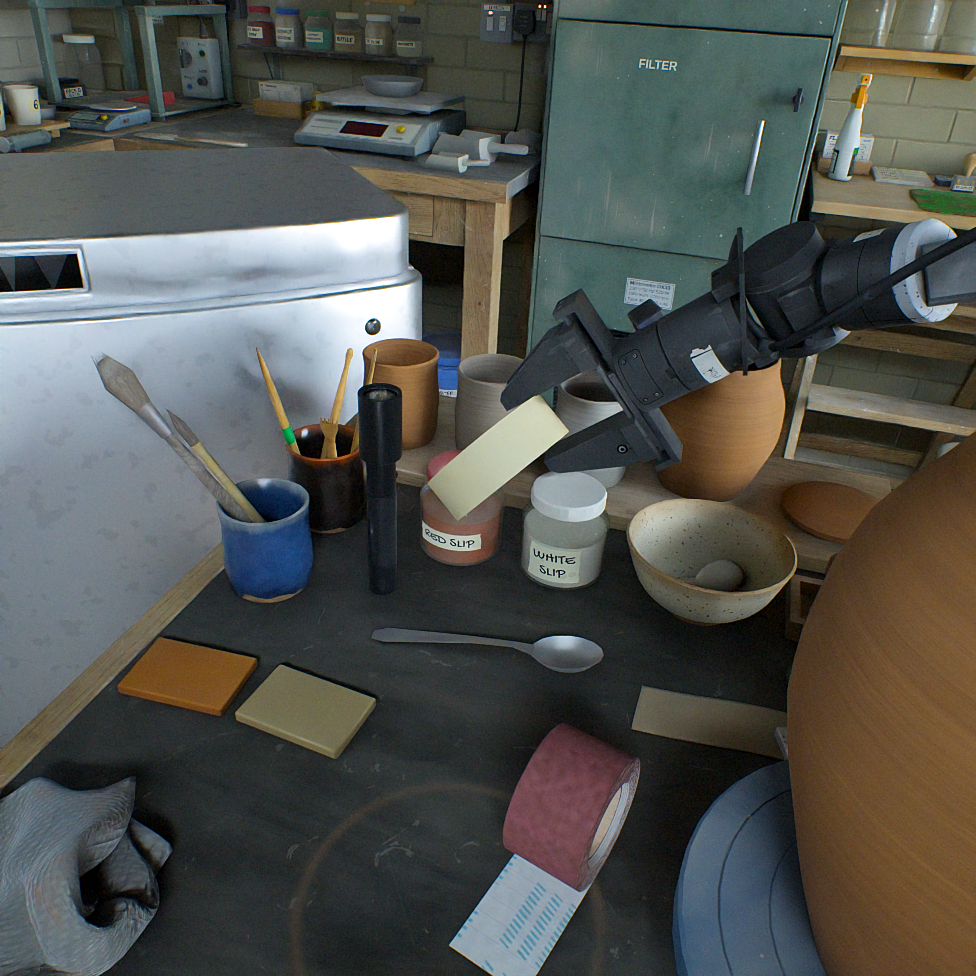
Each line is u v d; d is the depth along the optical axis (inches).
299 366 47.01
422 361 39.53
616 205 72.86
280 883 21.02
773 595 28.51
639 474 38.00
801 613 30.78
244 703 25.60
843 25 78.55
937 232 18.81
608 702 26.84
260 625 29.16
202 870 21.22
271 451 48.71
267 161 57.77
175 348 43.43
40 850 19.31
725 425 33.36
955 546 10.82
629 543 29.65
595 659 27.85
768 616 30.93
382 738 25.14
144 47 82.51
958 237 17.36
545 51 87.43
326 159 59.38
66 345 41.39
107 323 41.55
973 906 10.41
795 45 63.28
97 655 50.95
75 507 45.75
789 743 13.83
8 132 71.88
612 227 73.86
